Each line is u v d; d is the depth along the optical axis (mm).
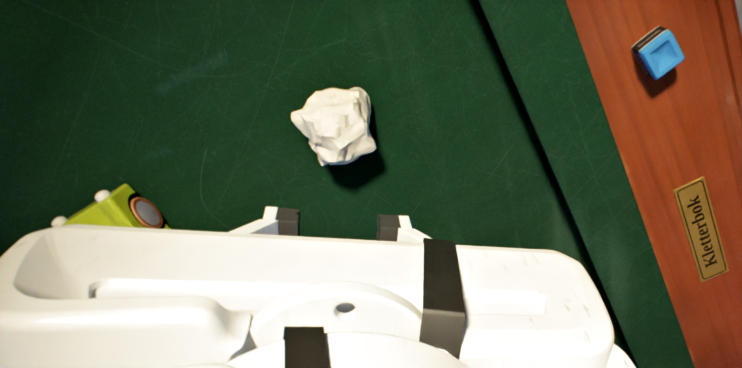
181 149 429
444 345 169
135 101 407
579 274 225
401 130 439
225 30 389
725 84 412
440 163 457
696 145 428
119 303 143
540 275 219
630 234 463
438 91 426
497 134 449
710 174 443
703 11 380
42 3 369
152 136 422
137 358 146
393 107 429
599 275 486
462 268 212
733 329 533
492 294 203
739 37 407
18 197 436
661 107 409
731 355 551
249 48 397
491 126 445
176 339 145
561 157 422
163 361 148
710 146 430
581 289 214
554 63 384
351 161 409
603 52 384
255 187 451
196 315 144
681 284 498
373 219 477
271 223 235
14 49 382
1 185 429
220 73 403
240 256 191
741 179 452
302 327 118
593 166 428
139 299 145
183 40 389
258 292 180
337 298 159
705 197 452
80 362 142
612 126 413
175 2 377
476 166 461
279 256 196
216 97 412
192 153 432
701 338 535
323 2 386
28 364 140
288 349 111
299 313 159
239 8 383
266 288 181
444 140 447
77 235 184
